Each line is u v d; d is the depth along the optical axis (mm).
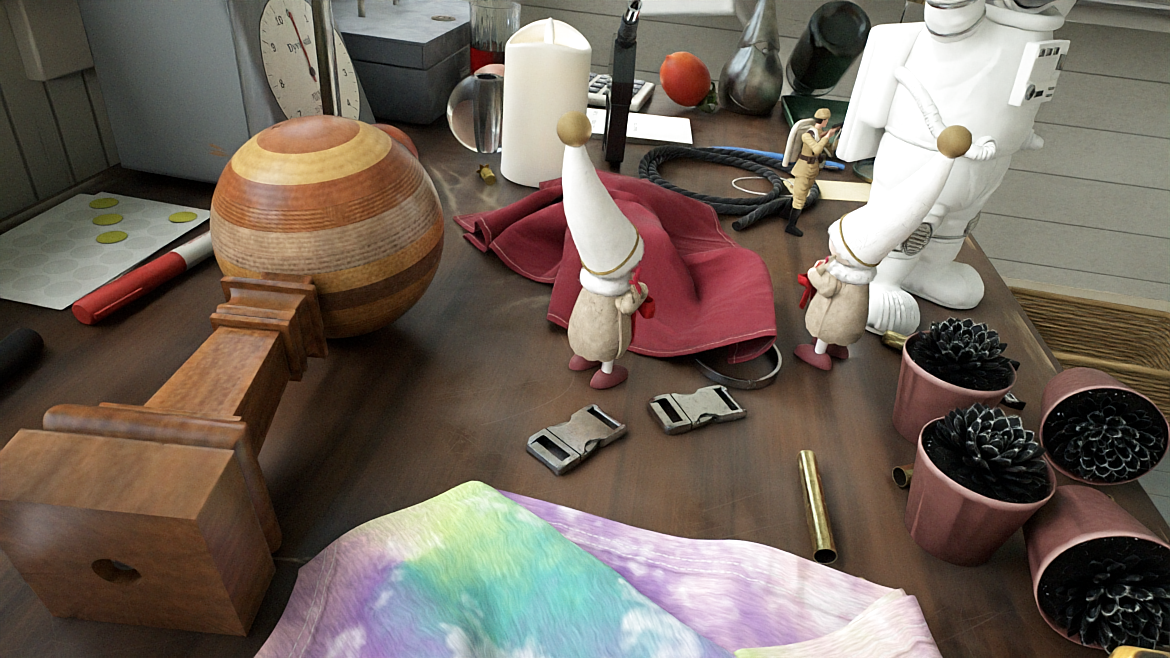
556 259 535
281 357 328
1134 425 357
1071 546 282
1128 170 1682
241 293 337
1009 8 414
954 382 372
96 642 262
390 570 270
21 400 364
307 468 342
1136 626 275
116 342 411
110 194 565
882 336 487
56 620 268
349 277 366
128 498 226
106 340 411
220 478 235
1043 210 1761
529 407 393
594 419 380
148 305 444
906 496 360
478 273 512
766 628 278
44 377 380
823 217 652
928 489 316
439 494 335
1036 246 1809
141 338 416
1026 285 1854
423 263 395
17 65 576
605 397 406
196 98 546
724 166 742
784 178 728
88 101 649
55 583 253
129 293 436
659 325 469
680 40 1697
